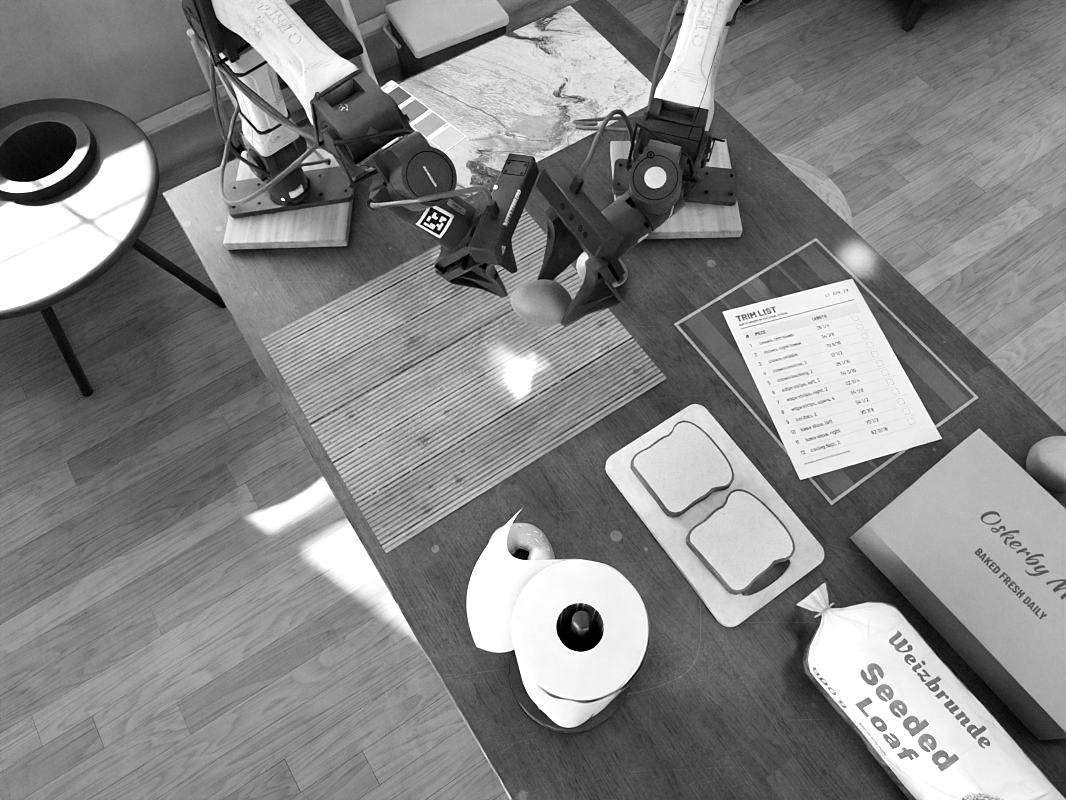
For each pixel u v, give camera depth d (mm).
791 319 1138
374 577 1896
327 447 1059
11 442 2070
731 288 1166
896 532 924
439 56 2390
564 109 1334
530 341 1129
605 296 930
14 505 1990
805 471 1032
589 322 1142
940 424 1061
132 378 2152
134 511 1979
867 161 2465
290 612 1861
